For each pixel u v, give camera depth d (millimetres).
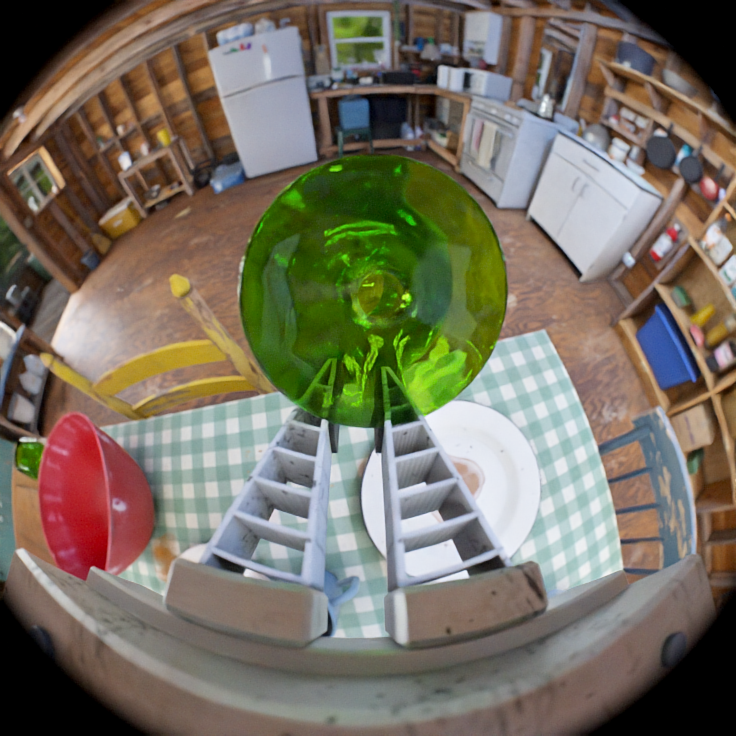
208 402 1181
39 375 1126
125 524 191
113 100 1048
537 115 1163
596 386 1111
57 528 157
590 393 1097
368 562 277
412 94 2359
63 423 225
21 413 819
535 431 344
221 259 1703
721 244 357
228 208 2104
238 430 368
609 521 254
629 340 1142
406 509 56
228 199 2214
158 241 2009
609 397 1072
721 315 516
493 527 282
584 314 1339
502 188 1685
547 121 1081
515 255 1588
